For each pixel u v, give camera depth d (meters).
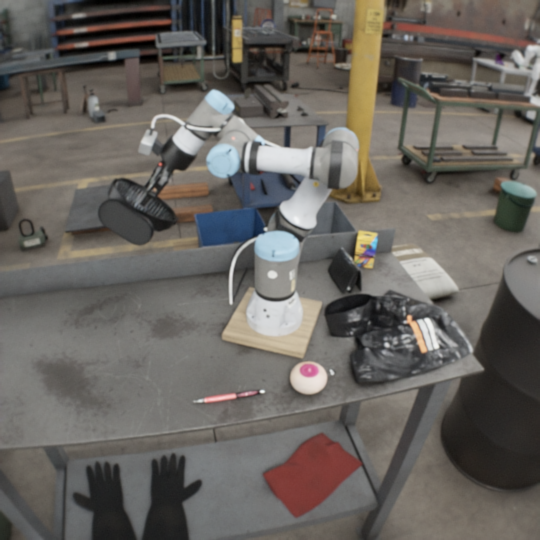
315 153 0.836
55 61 5.898
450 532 1.530
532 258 1.552
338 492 1.410
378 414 2.044
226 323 1.066
